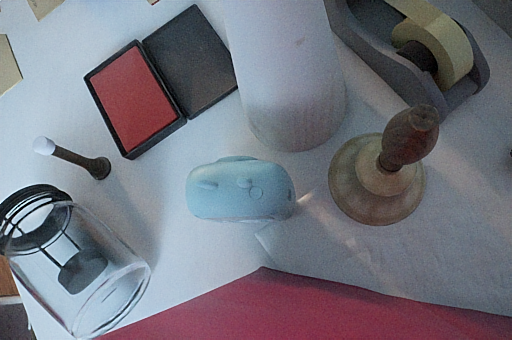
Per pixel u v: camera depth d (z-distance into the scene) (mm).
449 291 272
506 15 285
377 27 300
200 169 234
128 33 380
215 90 342
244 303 152
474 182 282
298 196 310
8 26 421
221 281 310
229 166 229
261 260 307
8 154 384
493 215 275
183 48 358
